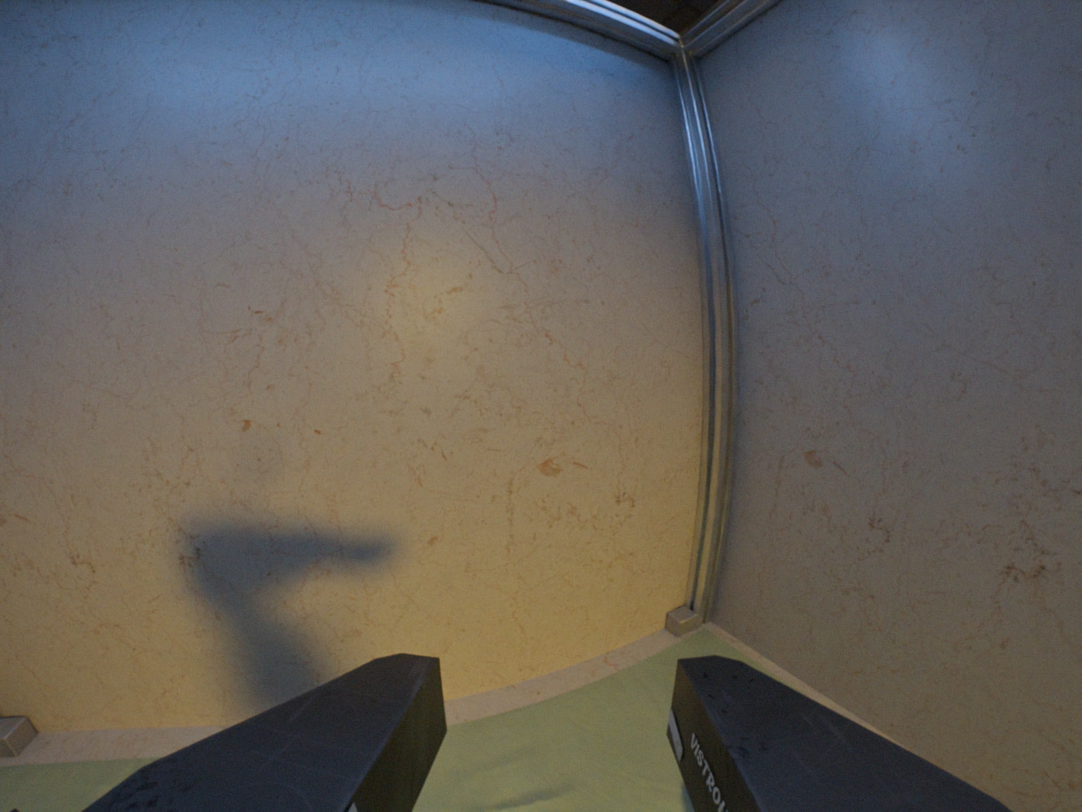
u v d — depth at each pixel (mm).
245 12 240
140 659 269
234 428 319
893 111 234
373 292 363
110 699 247
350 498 375
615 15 384
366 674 68
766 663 448
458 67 356
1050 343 156
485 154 387
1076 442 141
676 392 527
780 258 427
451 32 343
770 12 312
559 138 419
